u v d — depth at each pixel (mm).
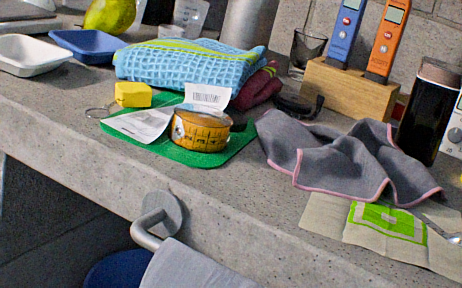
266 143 622
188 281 448
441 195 613
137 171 536
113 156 545
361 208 553
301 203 539
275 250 487
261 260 495
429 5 953
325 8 1036
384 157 669
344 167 606
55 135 574
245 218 495
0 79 641
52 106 607
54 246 848
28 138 592
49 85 659
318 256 470
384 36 790
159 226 529
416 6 963
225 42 889
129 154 547
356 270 459
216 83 693
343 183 593
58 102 620
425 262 482
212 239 514
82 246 916
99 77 724
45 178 777
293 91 872
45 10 848
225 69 704
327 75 821
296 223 502
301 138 658
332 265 466
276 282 493
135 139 574
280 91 856
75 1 1084
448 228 561
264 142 626
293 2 1061
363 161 616
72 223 872
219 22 1138
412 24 973
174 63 709
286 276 487
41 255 828
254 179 562
